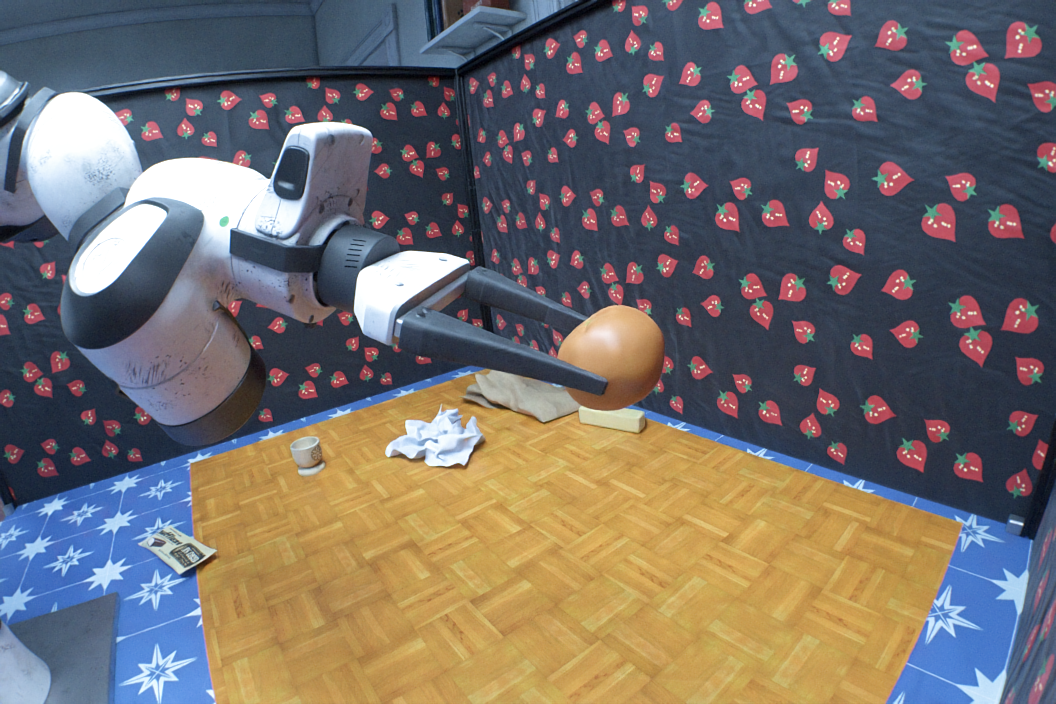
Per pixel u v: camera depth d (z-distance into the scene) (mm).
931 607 371
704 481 670
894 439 556
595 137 862
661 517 606
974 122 393
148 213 252
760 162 626
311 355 1060
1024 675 218
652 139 764
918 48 415
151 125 777
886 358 547
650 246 829
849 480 609
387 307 247
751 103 610
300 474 802
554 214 1009
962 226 436
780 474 653
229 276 286
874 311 549
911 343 516
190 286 261
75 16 2031
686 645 407
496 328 1307
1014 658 269
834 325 598
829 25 488
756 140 621
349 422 1016
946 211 447
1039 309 381
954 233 445
